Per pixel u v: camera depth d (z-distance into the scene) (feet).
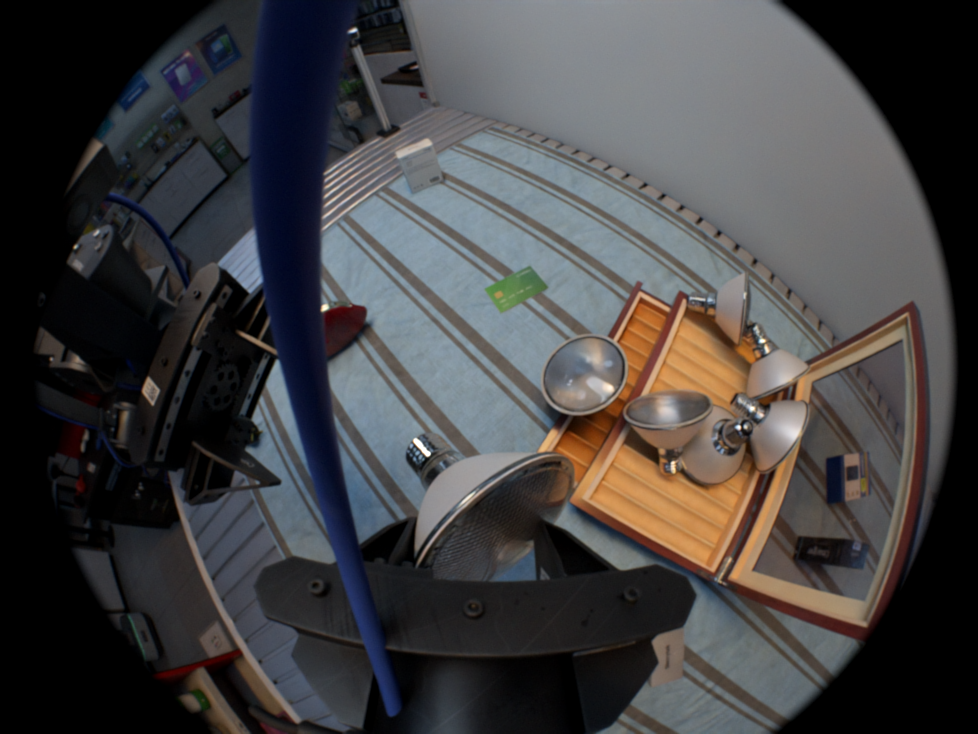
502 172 1.980
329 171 2.435
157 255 5.417
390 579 0.206
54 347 0.246
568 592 0.203
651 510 0.956
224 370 0.449
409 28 1.767
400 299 1.649
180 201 8.605
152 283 0.365
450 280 1.651
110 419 0.848
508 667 0.176
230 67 6.606
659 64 1.027
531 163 1.991
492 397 1.383
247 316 0.457
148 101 4.458
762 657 0.686
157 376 0.309
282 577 0.182
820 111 0.555
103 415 0.813
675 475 0.987
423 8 1.523
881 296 0.788
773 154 0.940
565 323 1.472
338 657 0.192
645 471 1.038
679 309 1.201
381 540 0.369
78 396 2.017
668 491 0.990
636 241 1.613
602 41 1.117
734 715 0.560
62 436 1.745
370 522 1.231
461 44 1.748
